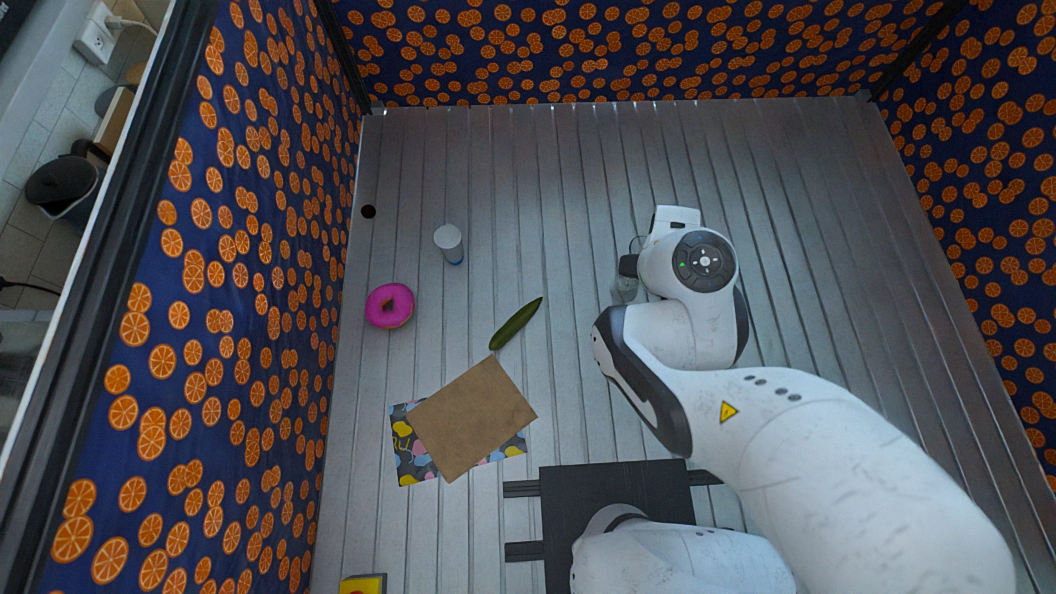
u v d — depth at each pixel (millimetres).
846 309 1082
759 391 330
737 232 1146
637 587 459
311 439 868
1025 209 954
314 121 944
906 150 1233
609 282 1083
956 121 1092
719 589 421
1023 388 973
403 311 964
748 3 1053
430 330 1026
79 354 387
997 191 1007
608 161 1222
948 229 1124
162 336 514
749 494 299
